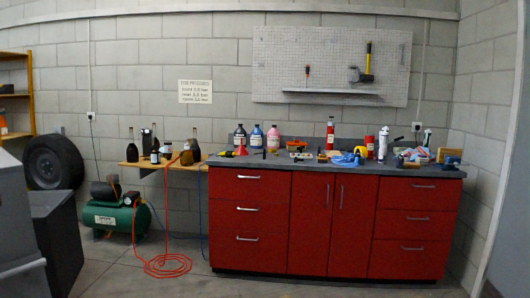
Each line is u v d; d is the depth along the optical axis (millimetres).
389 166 1799
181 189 2549
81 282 1796
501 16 1570
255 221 1869
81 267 1950
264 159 1863
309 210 1822
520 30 1391
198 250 2334
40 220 1452
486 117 1759
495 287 1515
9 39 2440
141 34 2327
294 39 2207
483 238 1706
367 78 2156
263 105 2347
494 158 1662
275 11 2206
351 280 1964
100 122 2503
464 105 2024
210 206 1878
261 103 2345
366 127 2305
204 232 2606
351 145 2322
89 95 2456
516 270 1360
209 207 1880
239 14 2231
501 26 1579
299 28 2189
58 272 1548
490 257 1610
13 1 2366
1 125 2288
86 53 2398
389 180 1742
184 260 2178
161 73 2374
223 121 2401
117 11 2277
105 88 2441
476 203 1818
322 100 2273
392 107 2258
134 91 2423
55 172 2387
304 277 1991
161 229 2641
